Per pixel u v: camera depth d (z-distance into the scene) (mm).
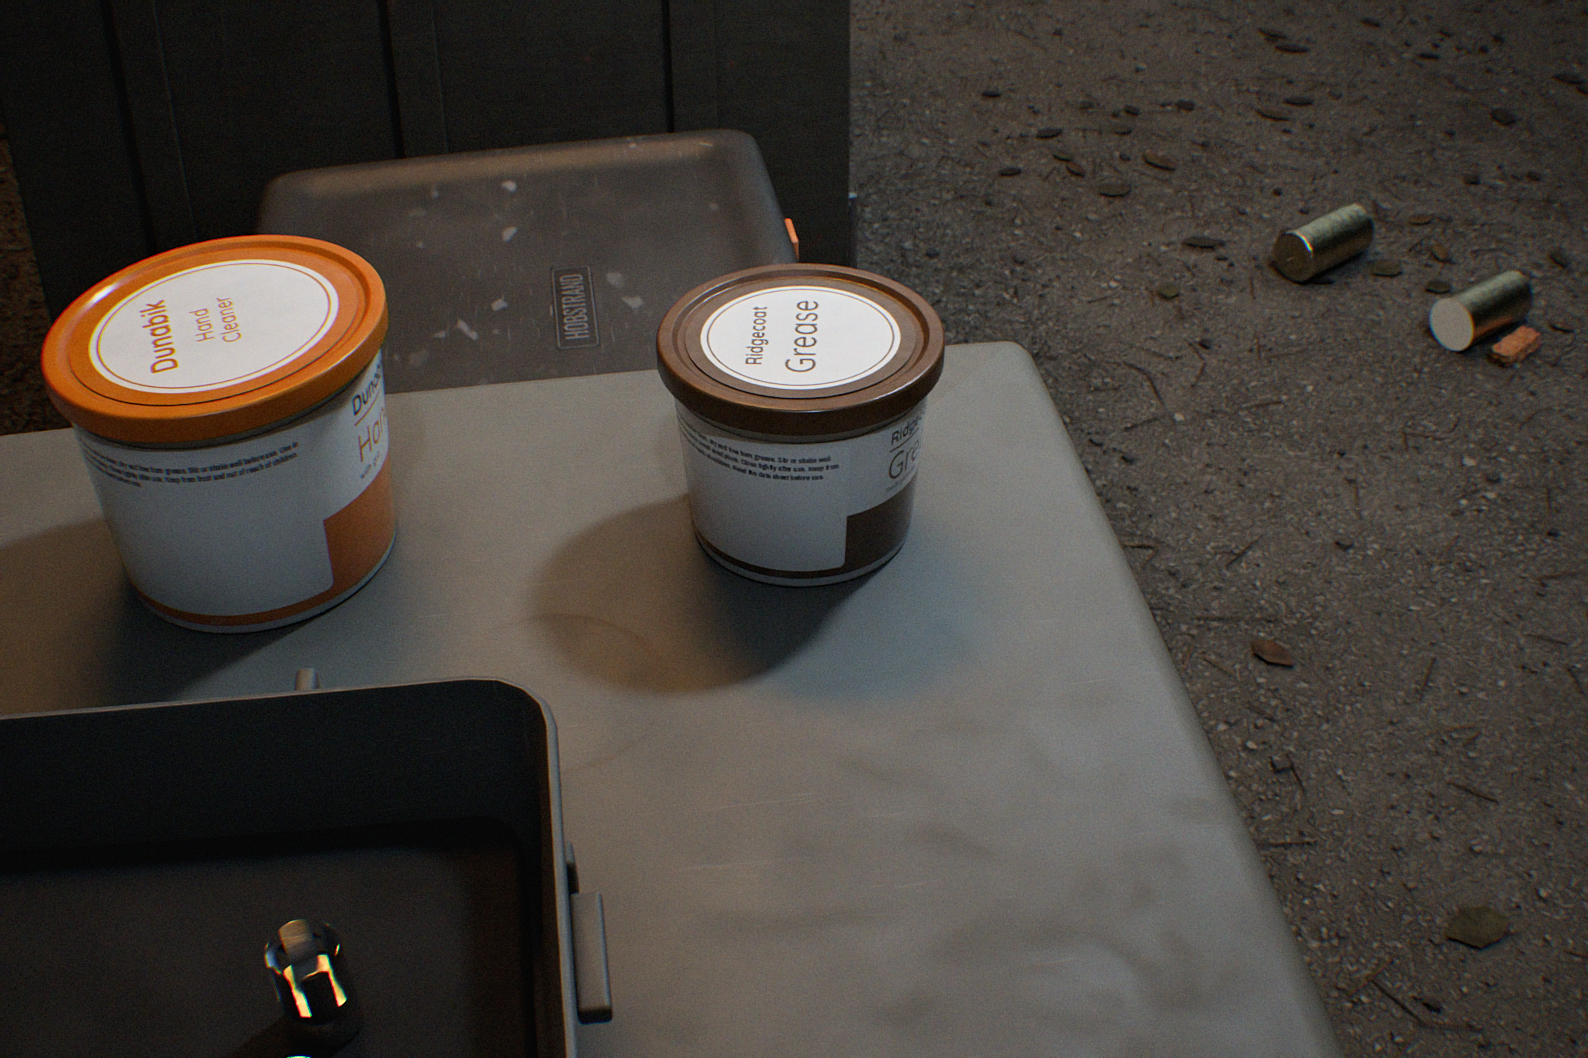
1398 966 1368
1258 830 1497
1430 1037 1308
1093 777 508
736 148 1200
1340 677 1654
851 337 562
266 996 406
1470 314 2092
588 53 1476
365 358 532
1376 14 3120
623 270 1069
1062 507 613
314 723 442
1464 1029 1312
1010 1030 435
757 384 540
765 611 569
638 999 444
